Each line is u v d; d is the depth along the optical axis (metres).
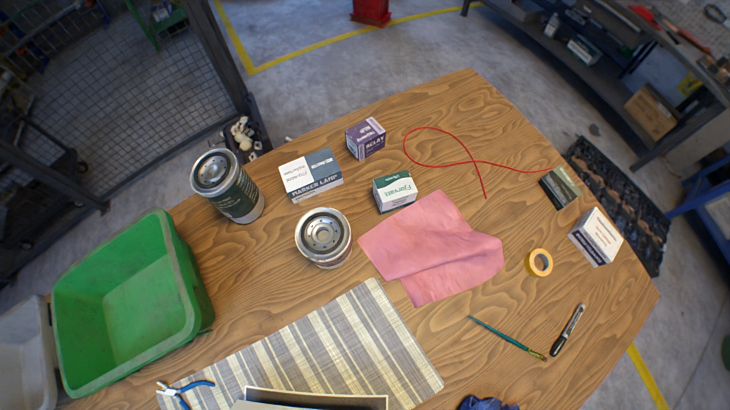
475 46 2.103
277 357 0.446
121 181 1.416
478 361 0.444
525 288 0.498
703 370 0.964
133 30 2.551
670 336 1.093
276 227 0.551
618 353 0.426
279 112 1.748
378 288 0.501
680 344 1.062
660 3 1.122
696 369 0.976
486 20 2.334
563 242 0.536
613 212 1.306
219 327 0.465
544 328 0.463
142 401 0.387
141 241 0.448
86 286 0.416
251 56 2.040
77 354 0.333
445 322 0.476
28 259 1.267
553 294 0.490
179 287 0.371
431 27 2.211
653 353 1.065
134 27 2.591
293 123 1.704
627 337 0.438
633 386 1.003
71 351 0.324
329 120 1.711
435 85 0.724
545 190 0.582
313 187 0.550
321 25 2.216
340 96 1.802
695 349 1.031
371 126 0.582
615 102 1.605
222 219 0.557
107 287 0.460
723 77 0.871
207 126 1.717
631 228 1.262
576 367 0.424
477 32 2.213
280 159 0.619
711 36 0.929
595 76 1.723
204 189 0.401
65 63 2.446
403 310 0.486
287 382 0.428
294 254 0.529
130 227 0.410
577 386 0.408
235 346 0.452
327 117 1.722
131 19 2.739
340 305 0.488
